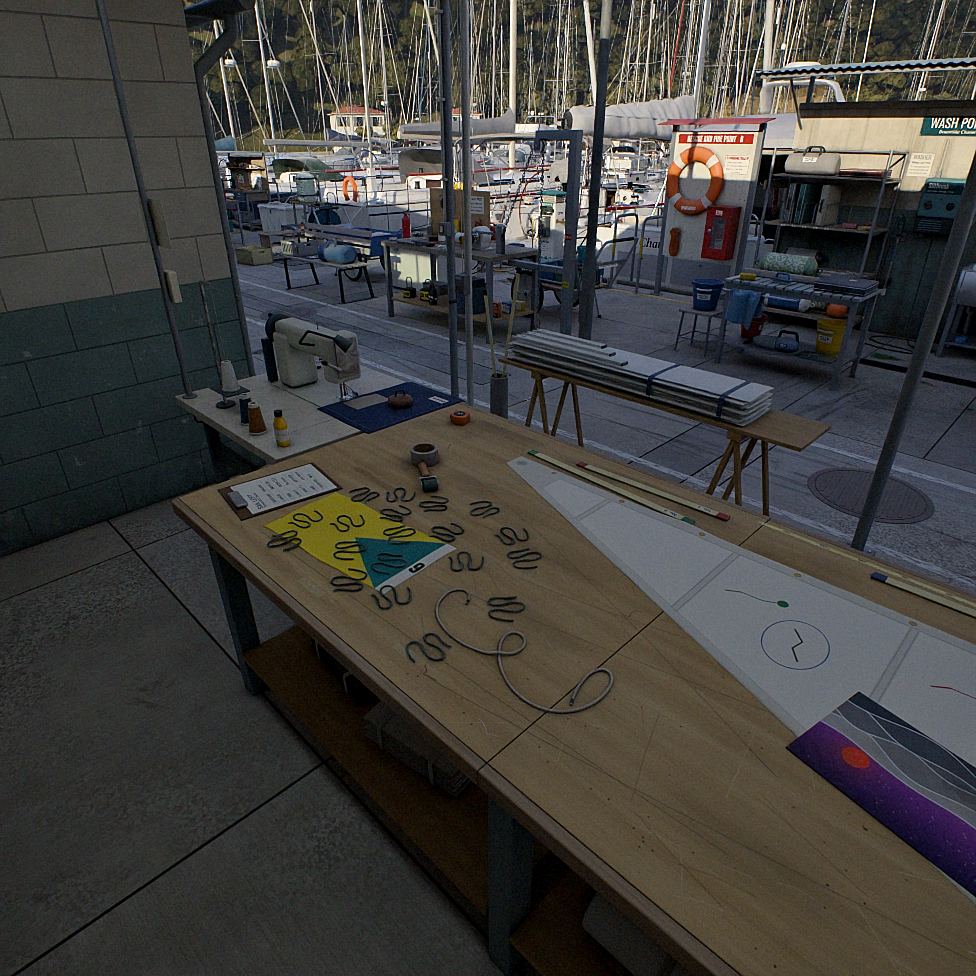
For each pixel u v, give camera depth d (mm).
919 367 2590
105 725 2167
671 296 8224
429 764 1691
